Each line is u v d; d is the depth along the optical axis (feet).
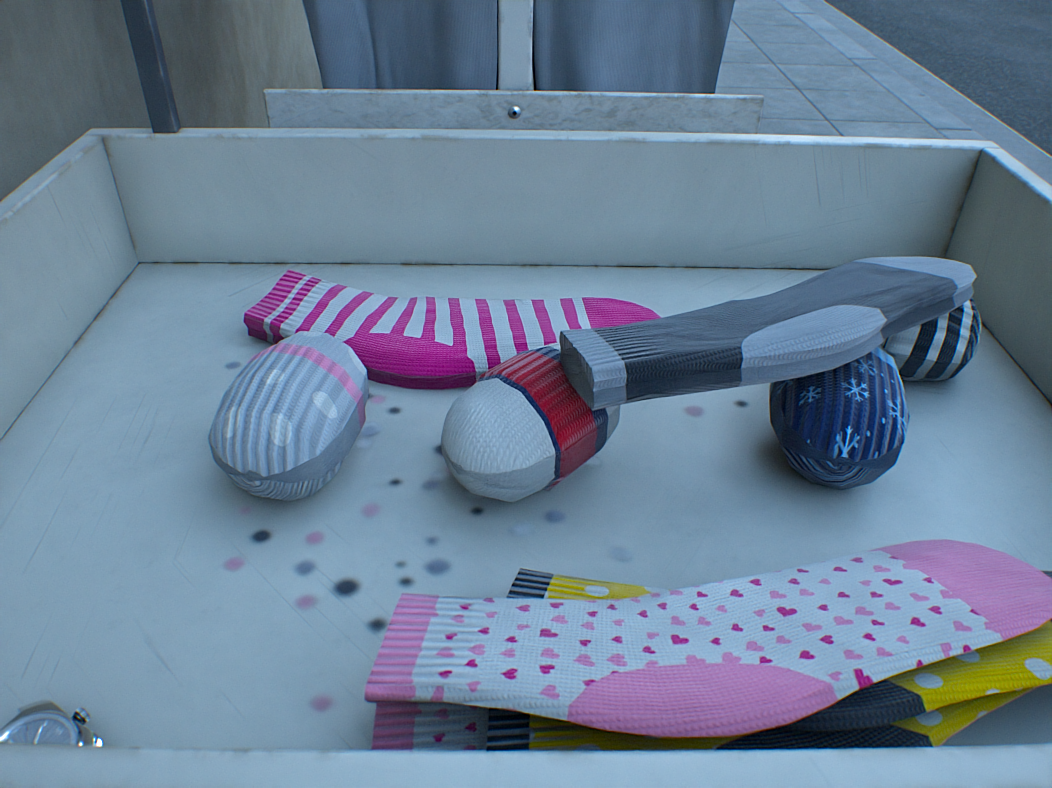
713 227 1.743
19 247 1.336
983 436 1.345
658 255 1.783
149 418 1.349
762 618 0.876
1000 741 0.903
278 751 0.615
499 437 1.088
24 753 0.606
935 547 0.977
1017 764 0.611
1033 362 1.467
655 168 1.662
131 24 1.486
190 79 3.192
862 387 1.142
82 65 2.376
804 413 1.148
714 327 1.124
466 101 1.981
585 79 2.265
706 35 2.224
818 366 1.072
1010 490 1.239
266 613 1.035
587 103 1.985
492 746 0.812
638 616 0.878
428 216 1.723
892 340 1.377
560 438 1.114
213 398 1.395
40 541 1.124
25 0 2.078
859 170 1.665
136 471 1.244
